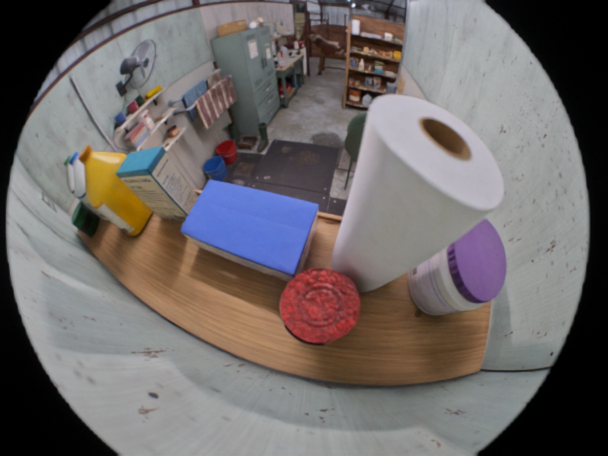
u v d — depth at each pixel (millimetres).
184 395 98
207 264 355
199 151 2220
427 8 344
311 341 188
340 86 3853
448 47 393
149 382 85
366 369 250
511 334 154
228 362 240
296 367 262
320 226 379
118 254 373
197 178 2343
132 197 341
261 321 303
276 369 280
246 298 323
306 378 262
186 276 344
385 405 153
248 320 304
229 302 320
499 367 135
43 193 300
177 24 820
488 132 333
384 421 109
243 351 278
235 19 1509
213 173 2330
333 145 2752
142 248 378
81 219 341
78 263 208
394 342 267
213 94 1722
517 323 150
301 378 257
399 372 237
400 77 1333
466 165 81
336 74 4329
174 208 343
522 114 144
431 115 106
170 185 297
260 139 2919
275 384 206
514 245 235
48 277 65
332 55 3713
